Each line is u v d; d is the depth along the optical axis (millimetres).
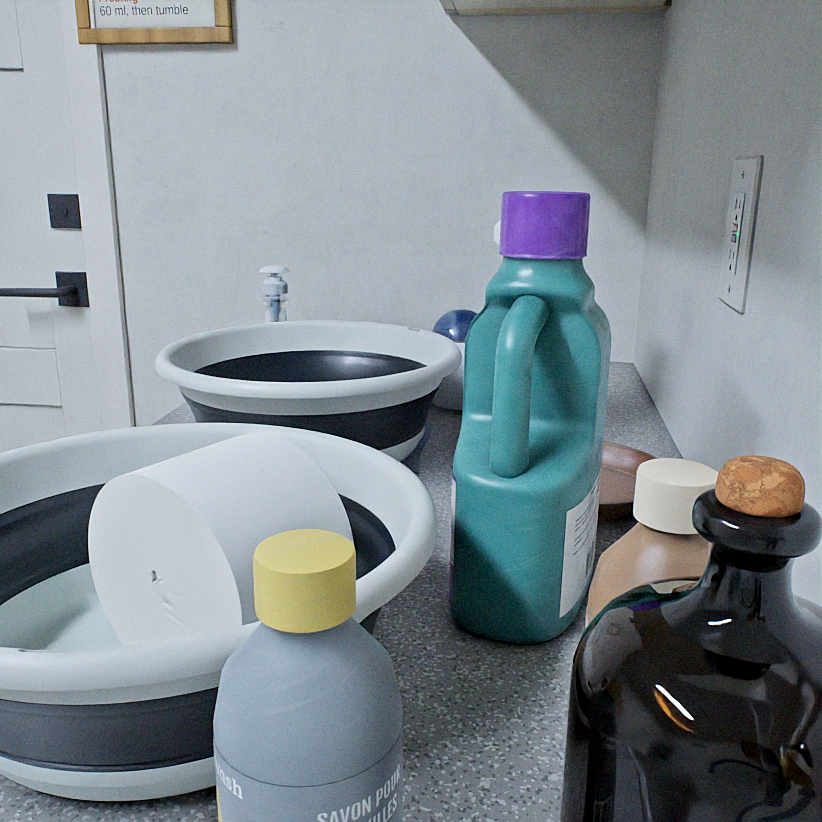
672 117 1082
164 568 462
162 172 1363
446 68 1255
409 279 1355
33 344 1568
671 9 1136
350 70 1276
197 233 1384
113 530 484
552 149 1266
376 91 1279
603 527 719
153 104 1334
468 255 1330
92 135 1346
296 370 1004
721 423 736
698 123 908
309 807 269
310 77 1287
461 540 534
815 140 528
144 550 470
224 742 277
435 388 837
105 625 551
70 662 322
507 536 515
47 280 1527
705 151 864
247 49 1289
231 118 1323
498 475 512
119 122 1350
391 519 518
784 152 592
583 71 1229
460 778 421
